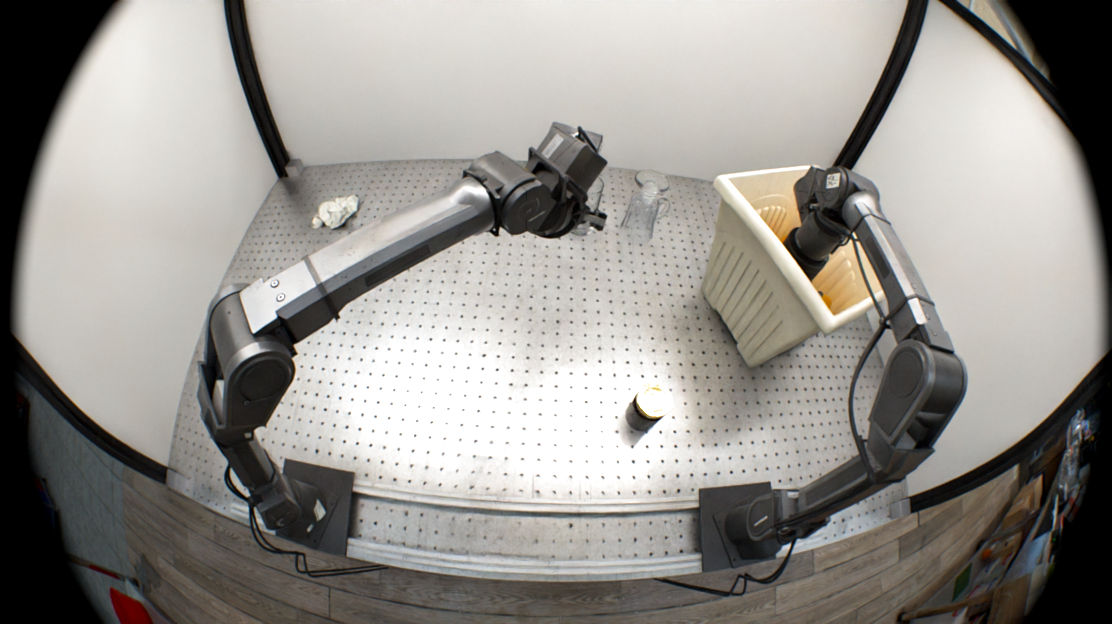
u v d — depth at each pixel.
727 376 0.706
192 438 0.529
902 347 0.256
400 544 0.515
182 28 0.281
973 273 0.454
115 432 0.319
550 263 0.803
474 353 0.690
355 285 0.282
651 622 1.071
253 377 0.227
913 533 1.185
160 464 0.432
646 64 0.721
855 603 1.045
